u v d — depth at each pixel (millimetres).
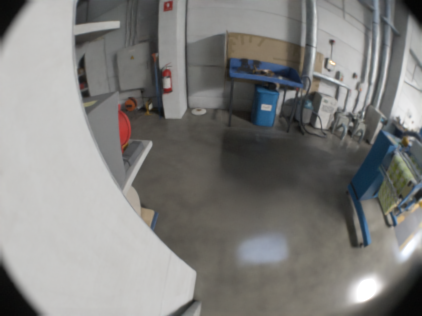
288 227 1261
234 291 810
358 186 1232
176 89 2400
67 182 82
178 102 2554
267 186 1664
